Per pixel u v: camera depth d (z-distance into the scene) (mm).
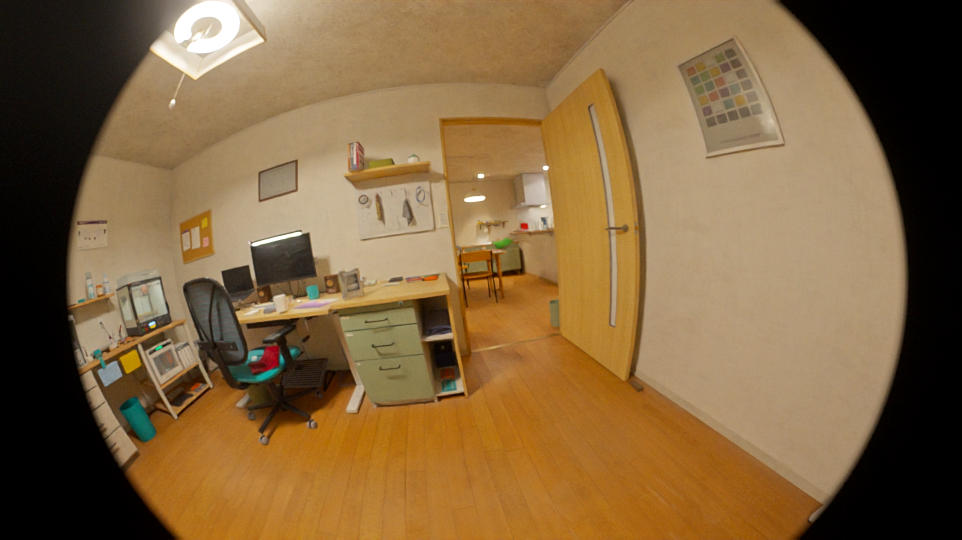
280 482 545
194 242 1178
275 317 973
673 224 921
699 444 622
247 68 548
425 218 1645
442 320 1377
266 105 1004
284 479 572
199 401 875
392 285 1417
